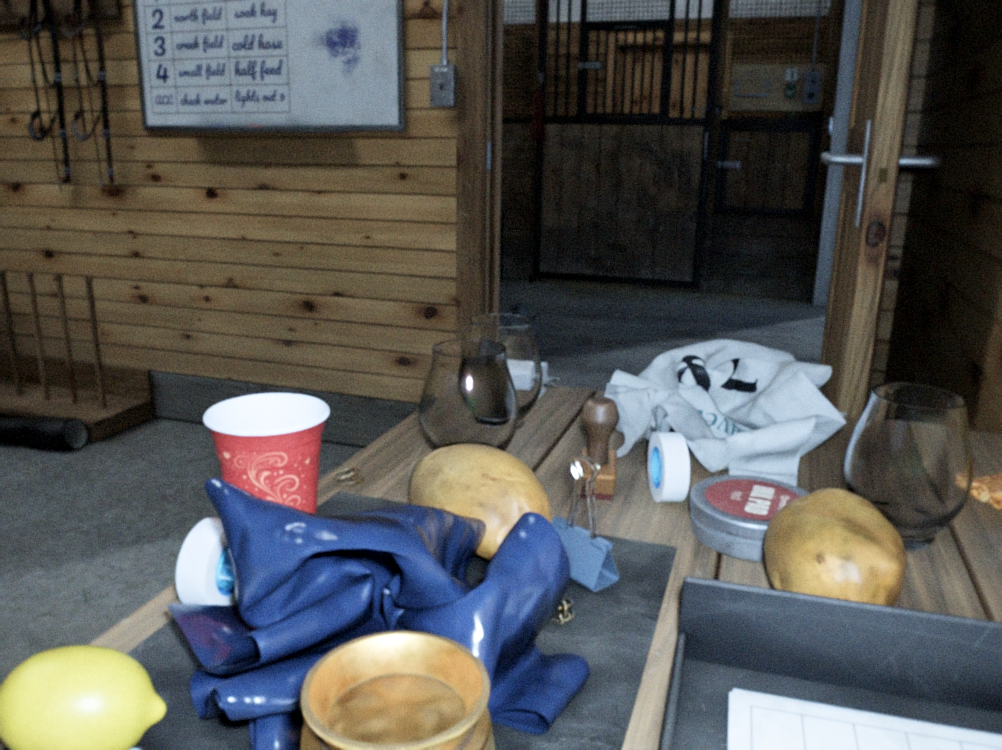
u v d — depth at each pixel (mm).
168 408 3079
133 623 484
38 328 2971
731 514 577
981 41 1441
